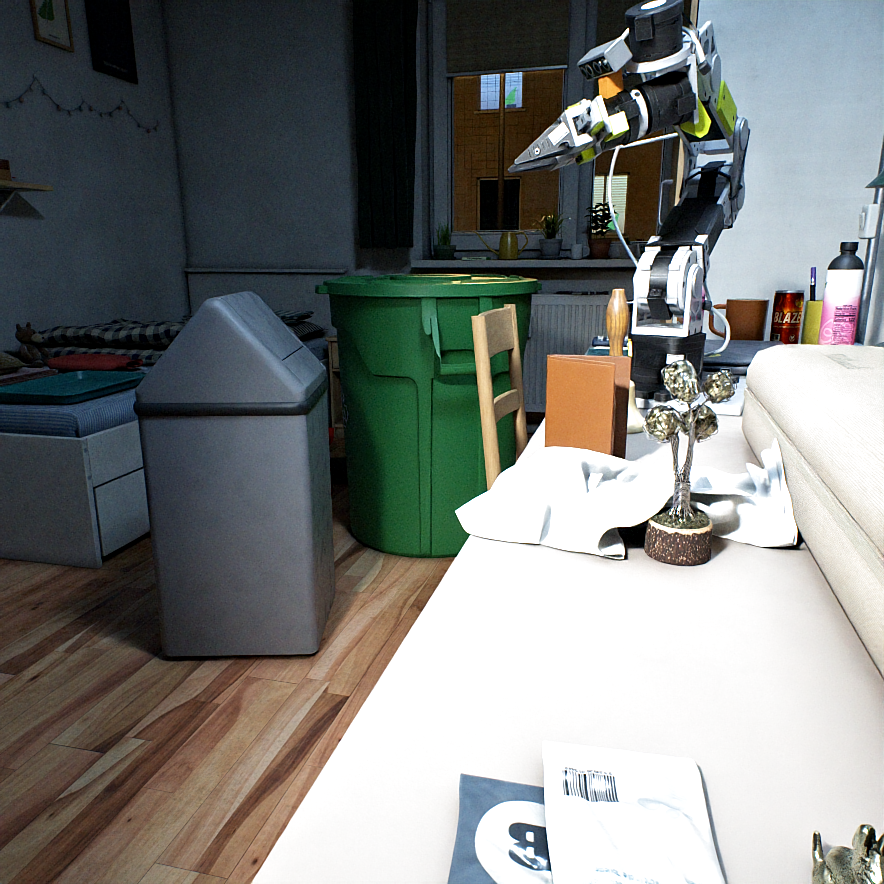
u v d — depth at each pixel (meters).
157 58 3.934
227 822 1.271
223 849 1.215
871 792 0.285
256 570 1.706
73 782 1.373
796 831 0.266
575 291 3.742
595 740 0.313
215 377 1.595
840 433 0.445
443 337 2.129
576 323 3.650
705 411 0.488
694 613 0.422
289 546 1.692
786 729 0.321
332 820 0.270
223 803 1.314
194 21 3.923
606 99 0.873
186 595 1.720
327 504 1.935
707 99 0.944
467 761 0.300
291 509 1.670
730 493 0.507
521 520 0.528
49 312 3.319
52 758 1.439
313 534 1.717
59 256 3.357
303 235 4.047
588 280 3.712
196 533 1.682
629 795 0.273
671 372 0.477
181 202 4.187
